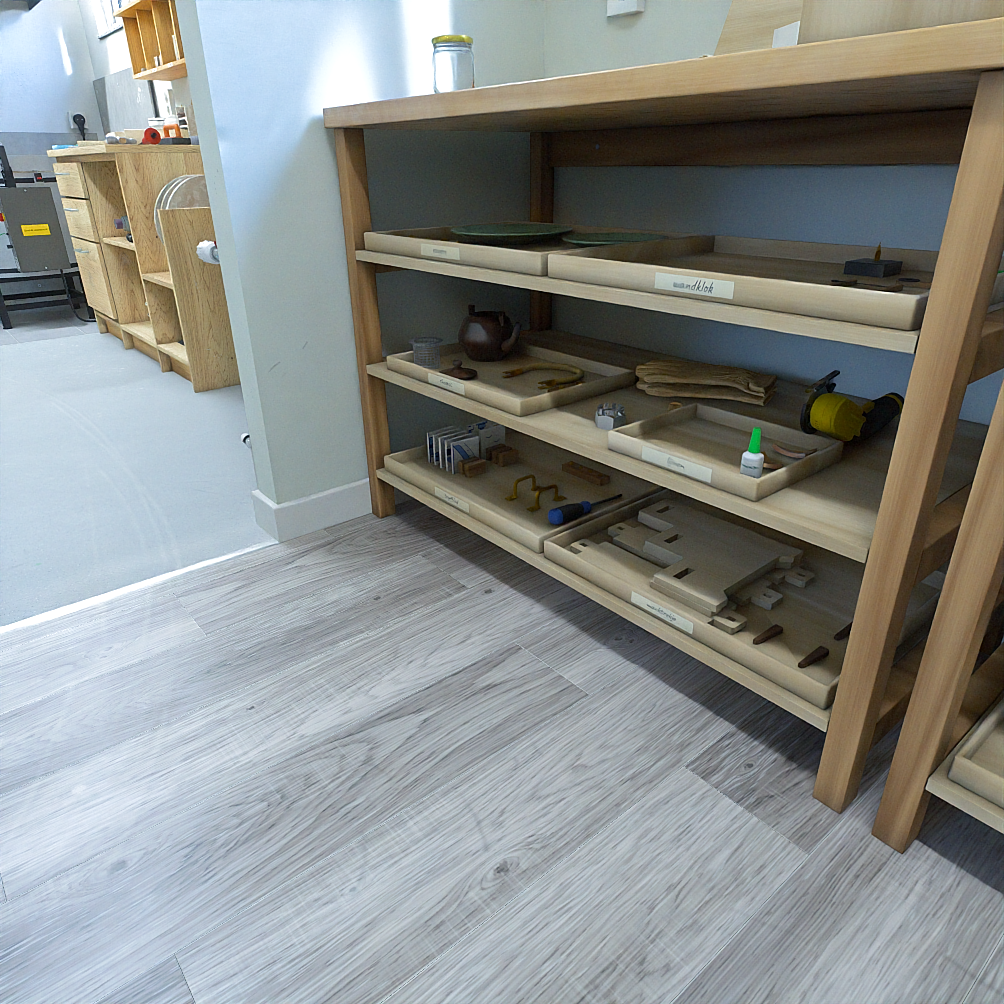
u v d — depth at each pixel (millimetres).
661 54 1468
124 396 2730
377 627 1347
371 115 1278
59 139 4370
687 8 1398
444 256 1287
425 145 1582
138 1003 746
